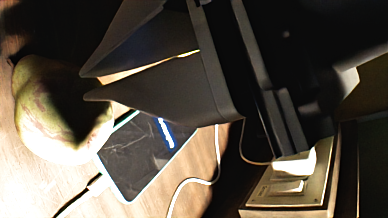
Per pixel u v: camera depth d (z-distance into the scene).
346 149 0.394
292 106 0.060
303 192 0.253
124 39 0.088
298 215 0.225
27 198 0.110
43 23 0.180
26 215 0.102
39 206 0.115
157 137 0.251
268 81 0.057
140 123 0.237
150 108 0.075
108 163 0.184
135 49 0.099
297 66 0.069
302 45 0.069
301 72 0.068
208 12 0.071
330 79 0.076
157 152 0.243
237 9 0.064
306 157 0.292
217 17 0.077
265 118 0.063
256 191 0.283
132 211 0.190
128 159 0.206
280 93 0.062
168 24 0.090
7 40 0.145
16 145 0.124
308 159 0.288
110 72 0.113
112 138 0.200
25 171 0.120
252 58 0.060
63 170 0.150
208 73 0.065
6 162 0.110
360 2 0.071
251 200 0.263
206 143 0.341
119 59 0.102
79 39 0.213
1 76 0.132
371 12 0.071
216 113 0.062
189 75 0.069
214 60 0.065
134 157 0.213
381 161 0.505
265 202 0.255
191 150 0.307
